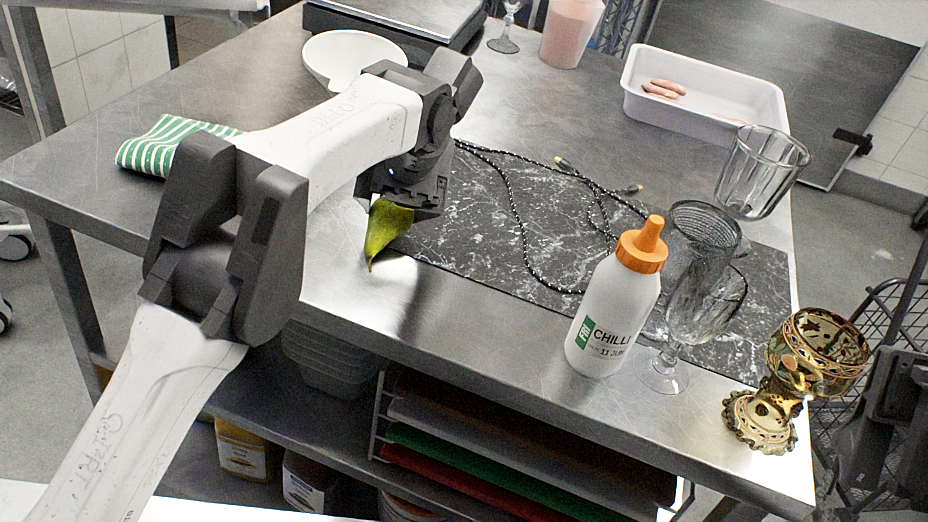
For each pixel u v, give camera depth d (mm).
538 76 1317
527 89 1263
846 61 2679
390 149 556
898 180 2980
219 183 433
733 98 1374
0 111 2376
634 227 974
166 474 1278
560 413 710
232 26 1392
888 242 2834
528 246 893
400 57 736
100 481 408
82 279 983
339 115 497
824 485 1601
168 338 423
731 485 687
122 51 2163
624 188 1056
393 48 743
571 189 1021
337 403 1074
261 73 1121
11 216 1777
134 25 2172
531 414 728
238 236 414
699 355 795
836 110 2805
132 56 2214
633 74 1384
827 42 2662
